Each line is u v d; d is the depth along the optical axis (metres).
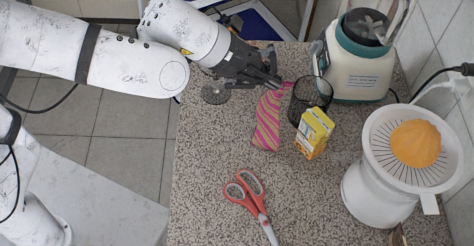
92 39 0.518
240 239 0.750
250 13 2.242
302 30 1.980
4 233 0.732
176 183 0.809
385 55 0.855
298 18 2.426
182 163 0.836
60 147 1.864
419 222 0.784
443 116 0.821
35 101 2.008
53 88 2.060
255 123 0.902
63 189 0.980
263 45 0.995
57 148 1.861
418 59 0.936
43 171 1.004
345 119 0.920
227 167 0.836
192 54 0.656
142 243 0.915
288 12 2.481
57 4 2.145
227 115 0.911
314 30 2.122
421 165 0.626
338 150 0.872
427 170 0.649
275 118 0.842
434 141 0.609
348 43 0.840
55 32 0.512
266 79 0.772
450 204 0.780
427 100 0.889
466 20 0.745
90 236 0.917
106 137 1.908
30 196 0.755
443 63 0.826
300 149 0.860
